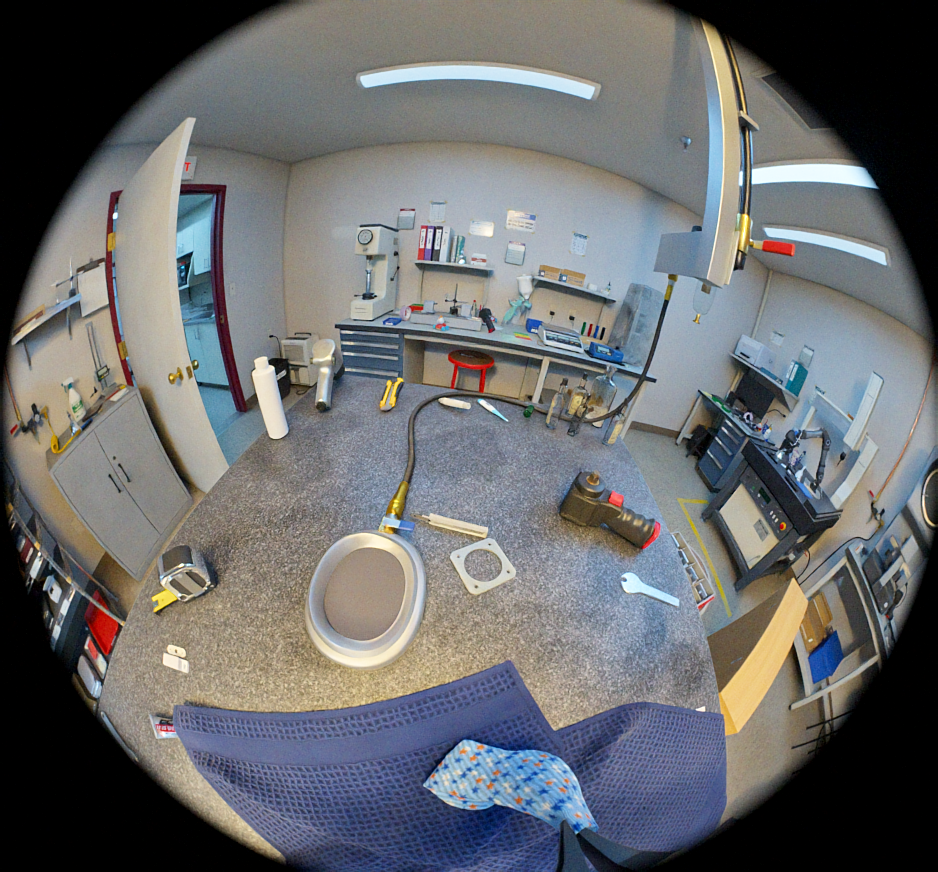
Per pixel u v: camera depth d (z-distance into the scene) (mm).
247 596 237
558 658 249
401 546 340
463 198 1732
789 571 1059
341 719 152
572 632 280
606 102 541
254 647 186
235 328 1718
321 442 522
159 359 674
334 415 609
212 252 1173
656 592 321
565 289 2119
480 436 621
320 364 592
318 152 1316
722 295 1807
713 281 263
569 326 2307
